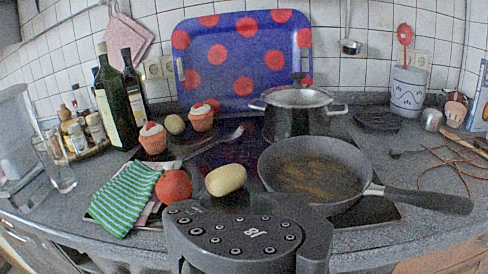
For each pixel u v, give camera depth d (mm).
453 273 348
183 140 581
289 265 73
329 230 85
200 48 683
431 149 441
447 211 208
